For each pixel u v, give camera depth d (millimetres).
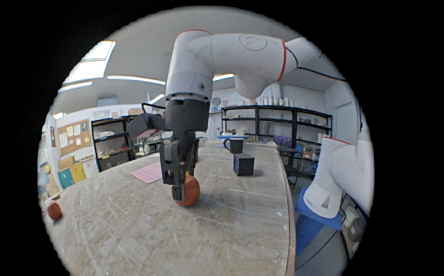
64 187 764
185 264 100
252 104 2178
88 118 1172
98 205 193
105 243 103
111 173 450
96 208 180
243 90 186
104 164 1800
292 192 1637
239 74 117
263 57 68
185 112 127
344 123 703
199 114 135
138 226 154
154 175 377
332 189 147
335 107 834
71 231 86
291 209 168
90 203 195
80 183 334
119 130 1953
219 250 119
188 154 161
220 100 2984
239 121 2947
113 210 185
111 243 107
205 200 230
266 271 78
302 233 234
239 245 122
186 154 161
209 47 76
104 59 566
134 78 1320
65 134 774
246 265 93
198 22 353
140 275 75
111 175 419
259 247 113
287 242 106
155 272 84
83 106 1260
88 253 70
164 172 134
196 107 128
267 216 165
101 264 66
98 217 154
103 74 744
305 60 77
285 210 169
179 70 100
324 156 168
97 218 150
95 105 1641
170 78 110
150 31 352
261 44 53
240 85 168
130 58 732
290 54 81
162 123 159
